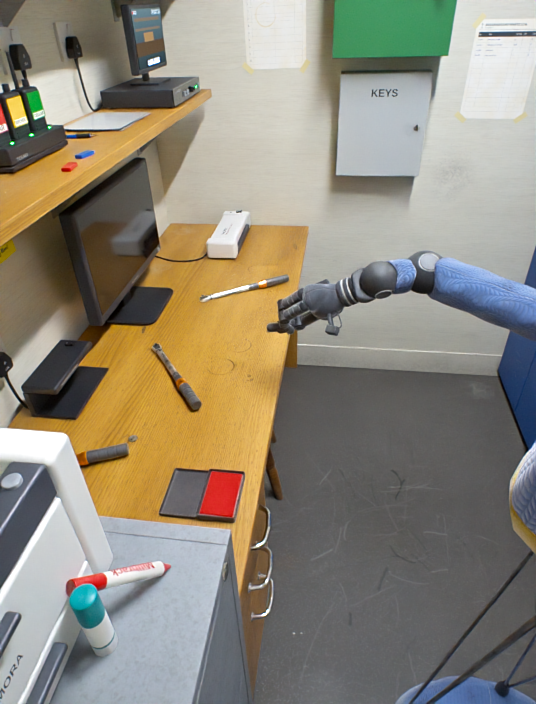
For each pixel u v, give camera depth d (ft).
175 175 6.642
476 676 4.377
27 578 1.341
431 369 7.887
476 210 6.374
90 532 1.691
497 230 6.486
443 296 3.223
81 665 1.616
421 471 6.274
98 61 4.813
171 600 1.784
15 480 1.345
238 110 6.063
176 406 3.812
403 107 5.547
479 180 6.157
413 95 5.465
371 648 4.589
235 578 2.181
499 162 6.006
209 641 1.720
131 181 4.675
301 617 4.837
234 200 6.733
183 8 5.524
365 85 5.471
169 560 1.912
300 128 6.087
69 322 4.554
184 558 1.917
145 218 5.063
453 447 6.590
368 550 5.401
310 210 6.670
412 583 5.085
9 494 1.323
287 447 6.677
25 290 3.880
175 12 5.556
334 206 6.594
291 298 3.534
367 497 5.973
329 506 5.883
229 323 4.773
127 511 3.035
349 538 5.528
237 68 5.798
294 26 5.477
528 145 5.855
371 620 4.795
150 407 3.812
